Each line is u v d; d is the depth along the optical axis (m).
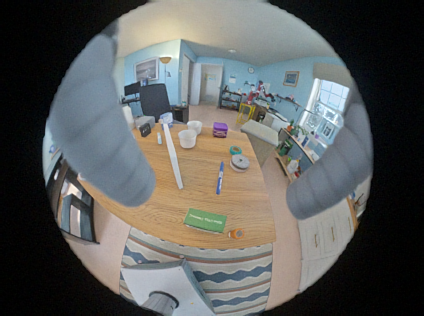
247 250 0.566
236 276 0.358
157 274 0.207
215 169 0.349
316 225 0.376
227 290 0.234
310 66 0.495
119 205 0.188
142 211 0.200
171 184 0.283
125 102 1.753
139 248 0.454
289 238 0.571
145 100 0.901
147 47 1.109
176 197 0.253
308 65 0.527
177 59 1.538
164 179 0.292
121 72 1.407
